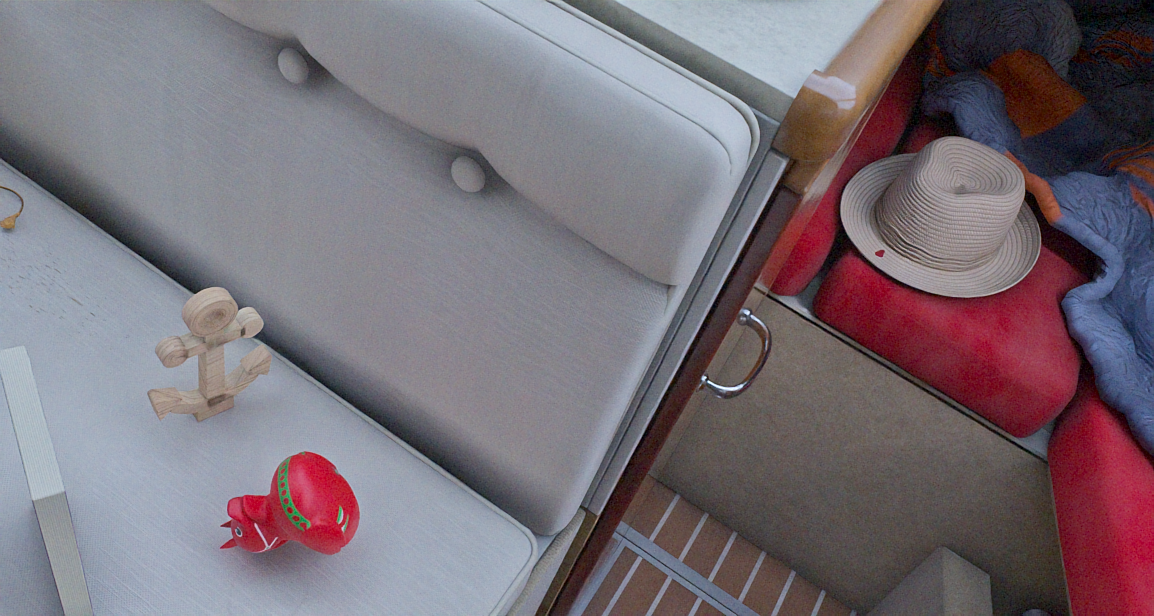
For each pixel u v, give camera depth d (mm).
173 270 940
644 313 648
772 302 1346
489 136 620
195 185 818
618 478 867
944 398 1282
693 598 1552
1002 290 1240
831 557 1562
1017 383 1204
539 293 675
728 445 1547
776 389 1429
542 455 775
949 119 1556
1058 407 1199
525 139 600
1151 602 991
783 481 1525
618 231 603
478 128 623
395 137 690
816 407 1407
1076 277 1331
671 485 1675
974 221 1216
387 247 730
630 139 567
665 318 657
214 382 766
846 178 1374
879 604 1558
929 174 1231
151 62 766
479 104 610
